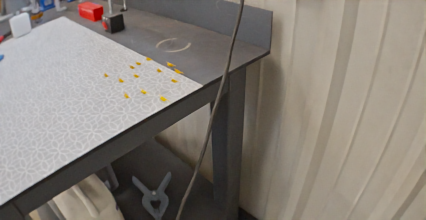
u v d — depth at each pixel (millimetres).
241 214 1187
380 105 570
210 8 751
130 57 651
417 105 499
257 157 969
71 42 764
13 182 322
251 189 1084
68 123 443
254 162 993
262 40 679
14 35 855
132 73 584
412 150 539
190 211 991
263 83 802
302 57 672
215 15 750
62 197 677
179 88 532
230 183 904
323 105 666
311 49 644
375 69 544
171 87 535
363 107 603
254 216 1164
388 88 539
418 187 552
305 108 731
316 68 644
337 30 554
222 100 720
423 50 444
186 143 1284
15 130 421
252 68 806
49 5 1227
